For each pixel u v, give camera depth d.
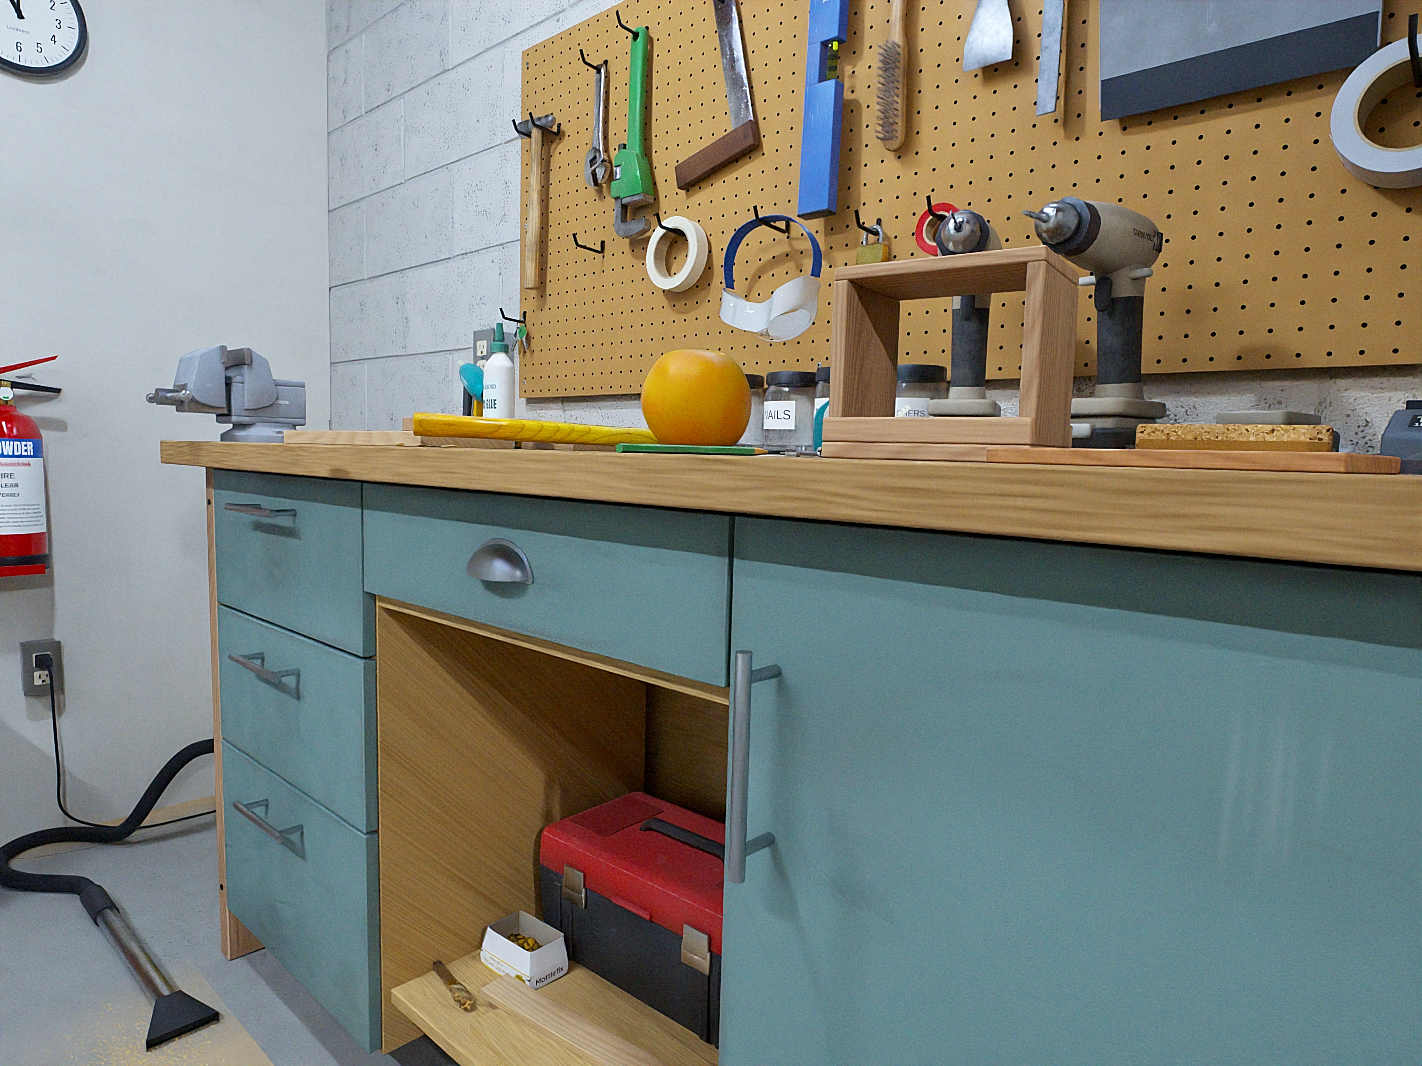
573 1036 1.033
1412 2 0.773
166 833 1.986
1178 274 0.915
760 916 0.661
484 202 1.807
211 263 2.095
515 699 1.262
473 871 1.233
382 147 2.079
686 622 0.697
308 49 2.215
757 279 1.299
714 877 1.113
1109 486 0.420
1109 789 0.481
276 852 1.319
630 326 1.492
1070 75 0.978
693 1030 1.077
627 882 1.135
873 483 0.510
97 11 1.883
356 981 1.152
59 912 1.640
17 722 1.889
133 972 1.421
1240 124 0.869
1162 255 0.925
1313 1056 0.421
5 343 1.819
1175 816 0.458
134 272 1.979
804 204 1.174
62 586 1.930
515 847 1.285
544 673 1.297
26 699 1.898
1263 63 0.833
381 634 1.100
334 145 2.247
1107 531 0.422
